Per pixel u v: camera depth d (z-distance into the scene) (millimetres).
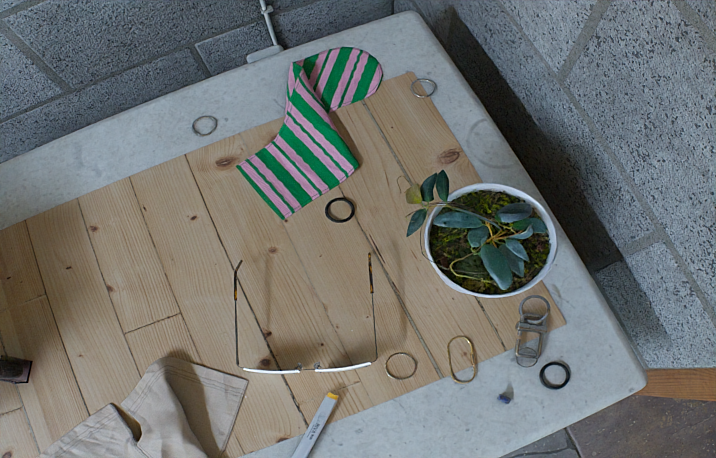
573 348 576
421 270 604
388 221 621
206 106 671
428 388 567
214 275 606
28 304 598
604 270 733
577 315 587
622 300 719
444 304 592
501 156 644
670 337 635
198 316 592
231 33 923
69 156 655
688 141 456
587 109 589
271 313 592
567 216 770
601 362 571
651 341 687
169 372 569
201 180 640
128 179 643
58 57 794
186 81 1002
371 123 658
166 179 641
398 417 559
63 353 581
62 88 868
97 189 640
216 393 565
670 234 546
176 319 592
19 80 801
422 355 577
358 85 672
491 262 478
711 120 416
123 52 851
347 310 592
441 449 548
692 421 1328
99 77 882
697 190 474
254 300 597
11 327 590
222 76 685
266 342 583
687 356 613
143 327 589
